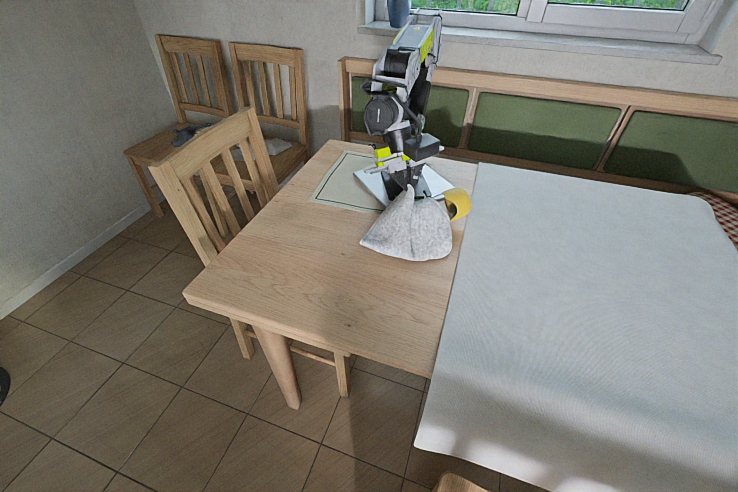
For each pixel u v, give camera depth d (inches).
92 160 70.49
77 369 54.72
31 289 65.02
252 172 45.82
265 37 66.38
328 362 47.37
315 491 43.08
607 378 23.72
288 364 41.98
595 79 53.12
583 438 21.29
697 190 56.80
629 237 34.84
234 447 46.66
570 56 52.31
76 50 63.34
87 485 43.34
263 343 37.57
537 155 60.57
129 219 80.99
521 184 41.88
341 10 58.82
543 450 22.50
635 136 53.64
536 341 25.88
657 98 50.18
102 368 54.87
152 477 44.04
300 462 45.41
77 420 49.05
